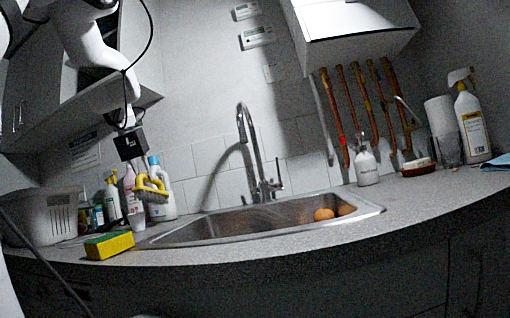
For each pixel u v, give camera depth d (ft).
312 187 2.830
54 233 1.920
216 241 1.286
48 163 3.861
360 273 0.951
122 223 3.014
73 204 2.285
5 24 0.339
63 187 2.102
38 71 2.687
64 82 2.570
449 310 0.825
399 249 0.805
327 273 0.859
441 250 0.871
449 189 1.075
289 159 2.896
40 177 3.926
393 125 2.657
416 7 2.164
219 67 3.151
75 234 2.255
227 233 2.610
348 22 1.885
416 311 0.872
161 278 0.997
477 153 1.430
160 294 1.139
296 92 2.938
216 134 3.117
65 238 2.072
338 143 2.789
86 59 1.202
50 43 2.666
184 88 3.240
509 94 1.200
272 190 2.669
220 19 3.188
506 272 0.747
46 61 2.646
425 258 0.888
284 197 2.808
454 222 0.756
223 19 3.179
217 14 3.203
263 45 3.044
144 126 3.347
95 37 1.169
